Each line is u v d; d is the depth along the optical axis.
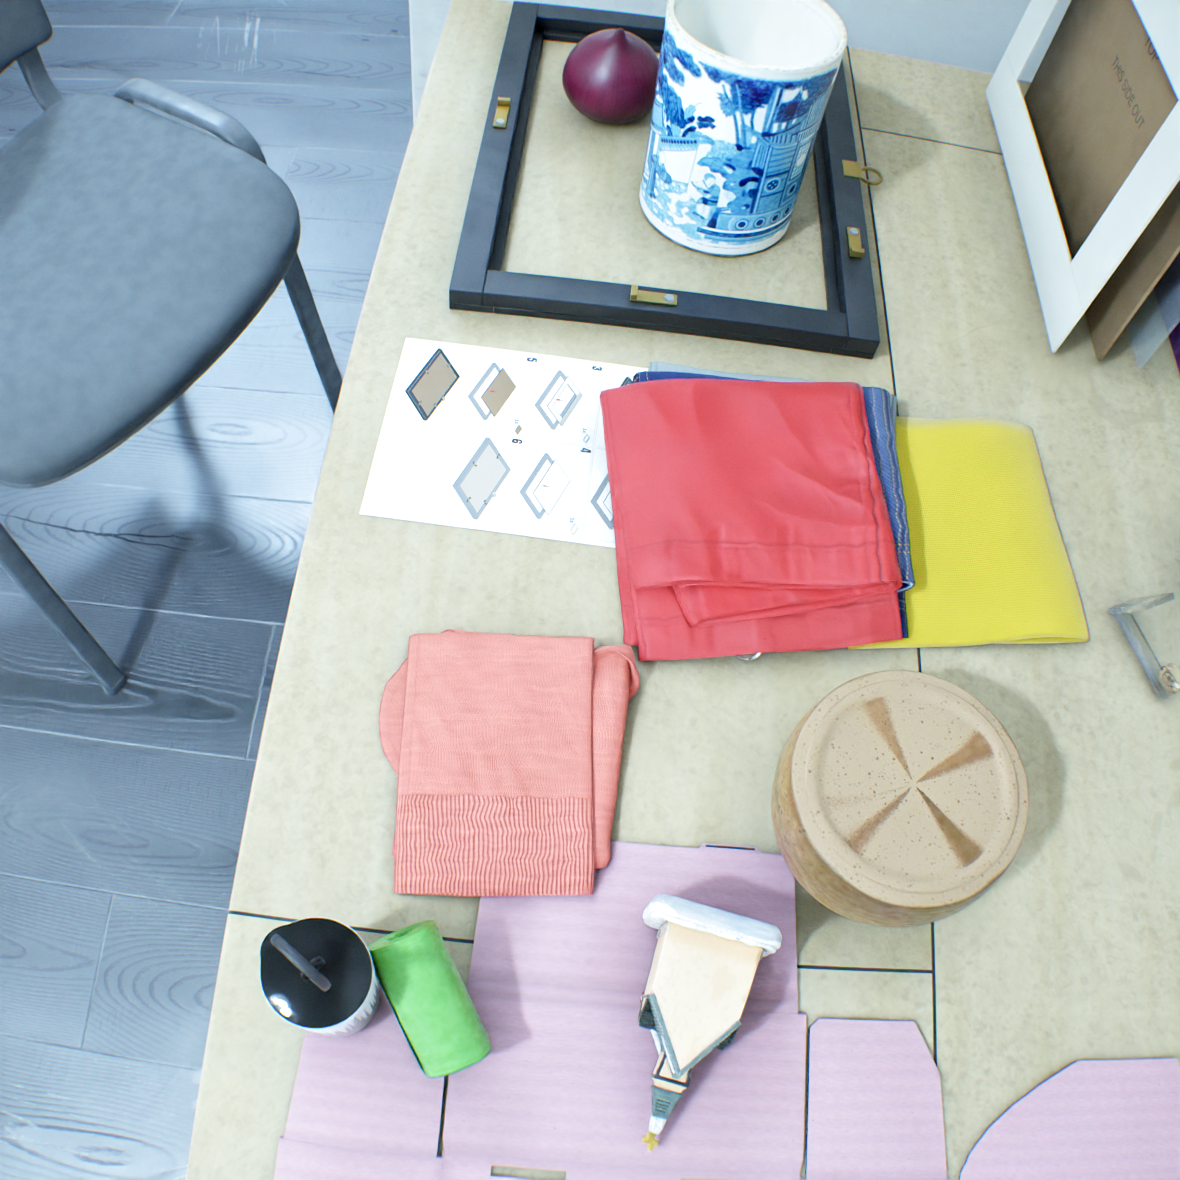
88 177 1.122
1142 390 0.692
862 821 0.450
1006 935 0.508
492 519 0.594
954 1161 0.455
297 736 0.527
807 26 0.632
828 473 0.593
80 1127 1.086
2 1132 1.071
